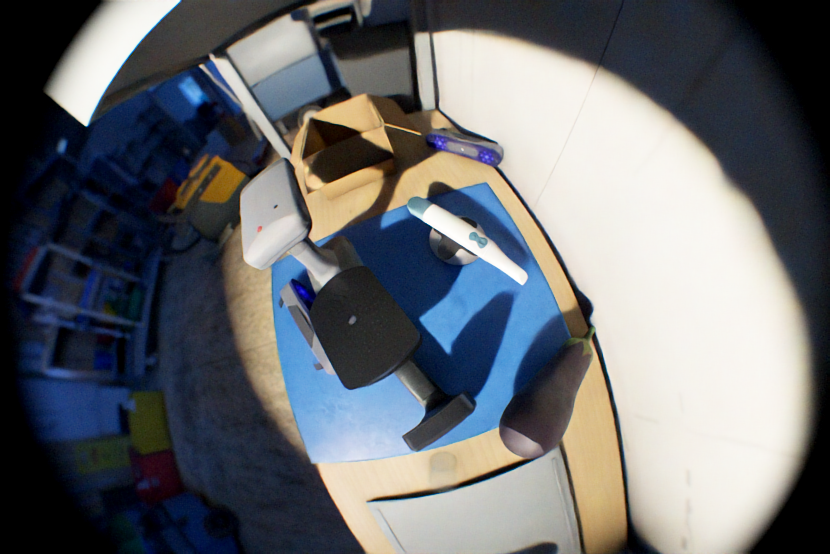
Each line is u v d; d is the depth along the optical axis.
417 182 0.470
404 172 0.488
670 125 0.073
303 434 0.296
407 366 0.295
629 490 0.160
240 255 0.706
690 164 0.072
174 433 0.394
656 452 0.131
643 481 0.133
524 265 0.374
